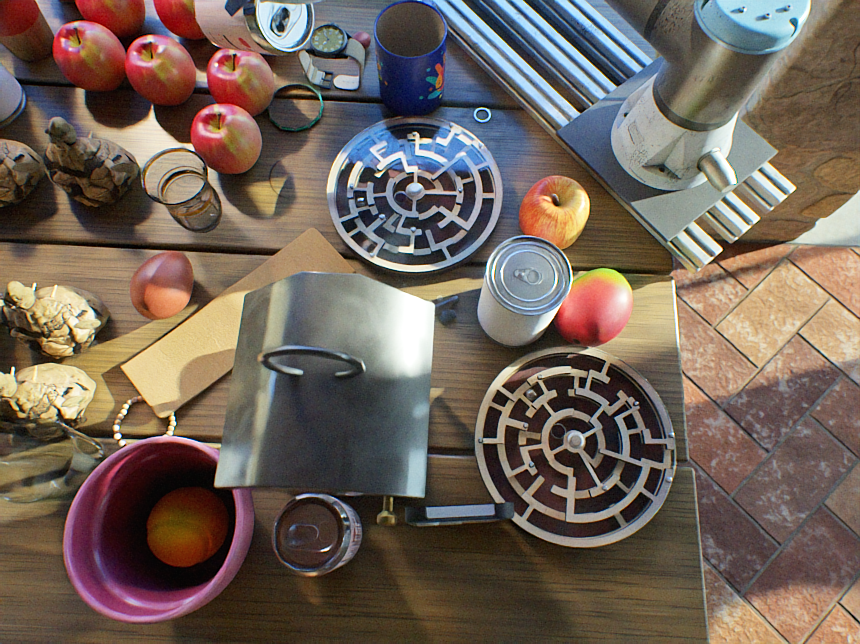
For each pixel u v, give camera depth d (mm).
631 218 721
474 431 640
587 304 620
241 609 585
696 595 594
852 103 1075
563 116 735
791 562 1322
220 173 733
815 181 1308
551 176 669
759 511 1354
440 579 595
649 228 710
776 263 1545
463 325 677
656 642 580
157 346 660
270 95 729
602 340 626
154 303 628
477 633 581
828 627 1283
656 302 688
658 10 560
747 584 1309
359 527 580
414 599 589
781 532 1341
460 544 605
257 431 408
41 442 632
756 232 1533
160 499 558
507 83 764
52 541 602
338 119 760
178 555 533
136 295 627
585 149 708
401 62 674
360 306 419
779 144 1199
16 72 775
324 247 700
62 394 601
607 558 603
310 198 724
